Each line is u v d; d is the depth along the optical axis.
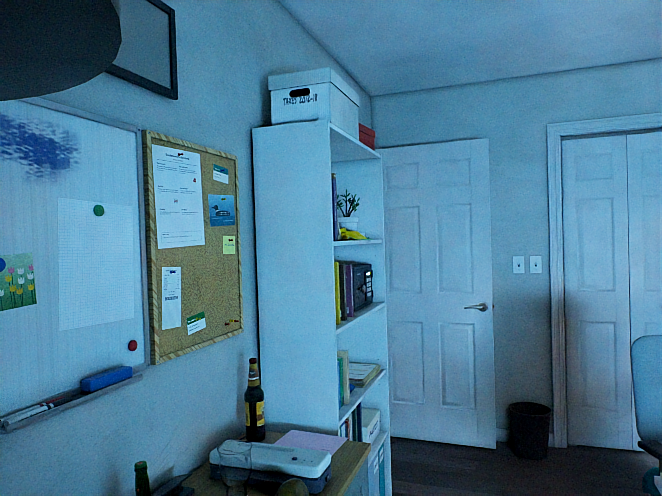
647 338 1.857
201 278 1.483
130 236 1.204
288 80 1.795
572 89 3.088
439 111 3.368
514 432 3.069
